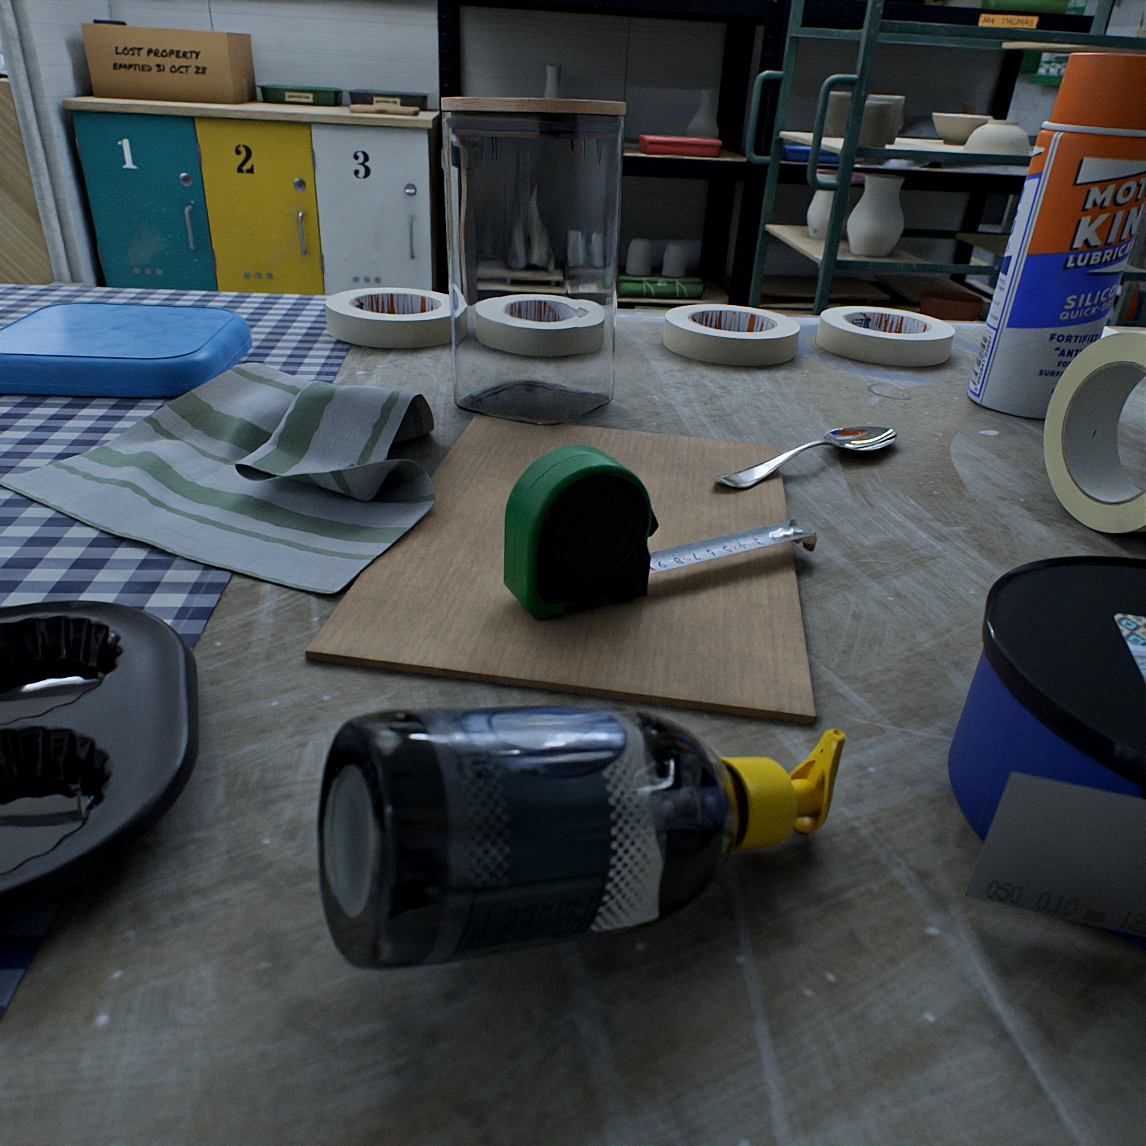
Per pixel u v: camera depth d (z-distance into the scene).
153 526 0.464
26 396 0.628
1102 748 0.255
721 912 0.275
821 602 0.440
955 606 0.444
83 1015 0.236
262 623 0.399
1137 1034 0.247
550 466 0.383
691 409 0.680
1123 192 0.620
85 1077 0.222
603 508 0.384
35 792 0.300
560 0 2.260
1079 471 0.544
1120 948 0.271
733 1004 0.248
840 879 0.289
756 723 0.356
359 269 2.536
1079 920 0.270
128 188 2.392
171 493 0.499
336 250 2.506
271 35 2.644
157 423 0.572
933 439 0.650
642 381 0.734
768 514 0.515
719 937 0.267
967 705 0.326
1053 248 0.647
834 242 1.982
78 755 0.302
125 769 0.290
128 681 0.330
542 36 2.695
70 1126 0.212
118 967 0.248
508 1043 0.235
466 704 0.357
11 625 0.359
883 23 1.802
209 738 0.332
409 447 0.585
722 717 0.358
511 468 0.554
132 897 0.269
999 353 0.698
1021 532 0.522
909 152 1.925
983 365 0.716
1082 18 2.364
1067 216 0.635
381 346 0.775
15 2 2.128
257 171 2.394
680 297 2.727
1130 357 0.495
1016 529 0.525
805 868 0.292
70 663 0.362
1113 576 0.341
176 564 0.438
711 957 0.261
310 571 0.438
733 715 0.360
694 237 3.013
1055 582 0.334
